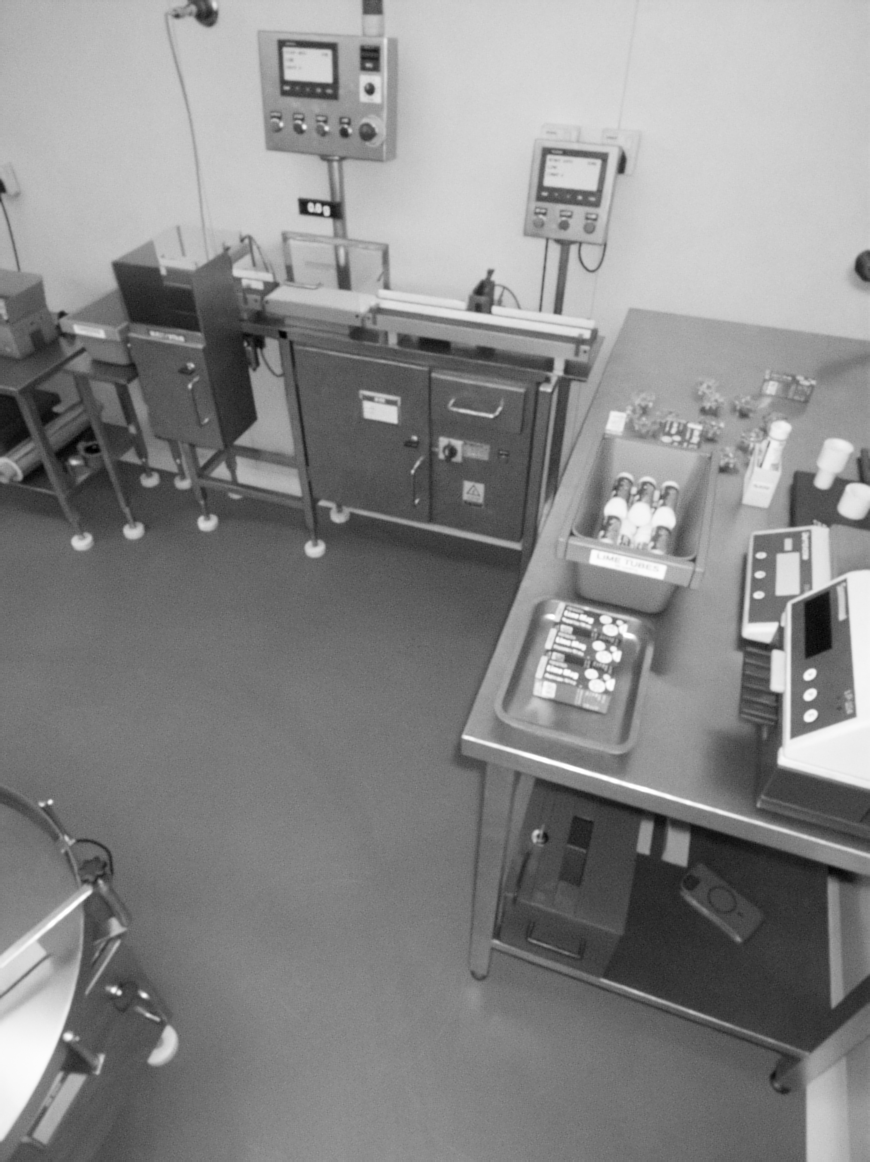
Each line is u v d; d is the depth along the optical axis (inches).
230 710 81.79
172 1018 59.67
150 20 75.37
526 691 39.82
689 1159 53.11
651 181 69.65
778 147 64.73
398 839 70.80
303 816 72.54
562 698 39.01
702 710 38.97
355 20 69.29
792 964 54.45
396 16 67.99
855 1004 45.05
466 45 67.62
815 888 58.56
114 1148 53.56
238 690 83.80
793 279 70.94
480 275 80.88
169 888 67.36
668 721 38.46
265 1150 53.48
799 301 71.99
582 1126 54.51
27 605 93.60
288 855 69.64
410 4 67.04
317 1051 58.00
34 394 105.15
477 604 93.75
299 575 97.65
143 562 99.50
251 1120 54.77
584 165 65.63
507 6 64.74
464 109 71.02
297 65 67.91
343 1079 56.64
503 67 67.75
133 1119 54.81
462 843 70.51
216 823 72.00
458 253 80.14
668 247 72.81
